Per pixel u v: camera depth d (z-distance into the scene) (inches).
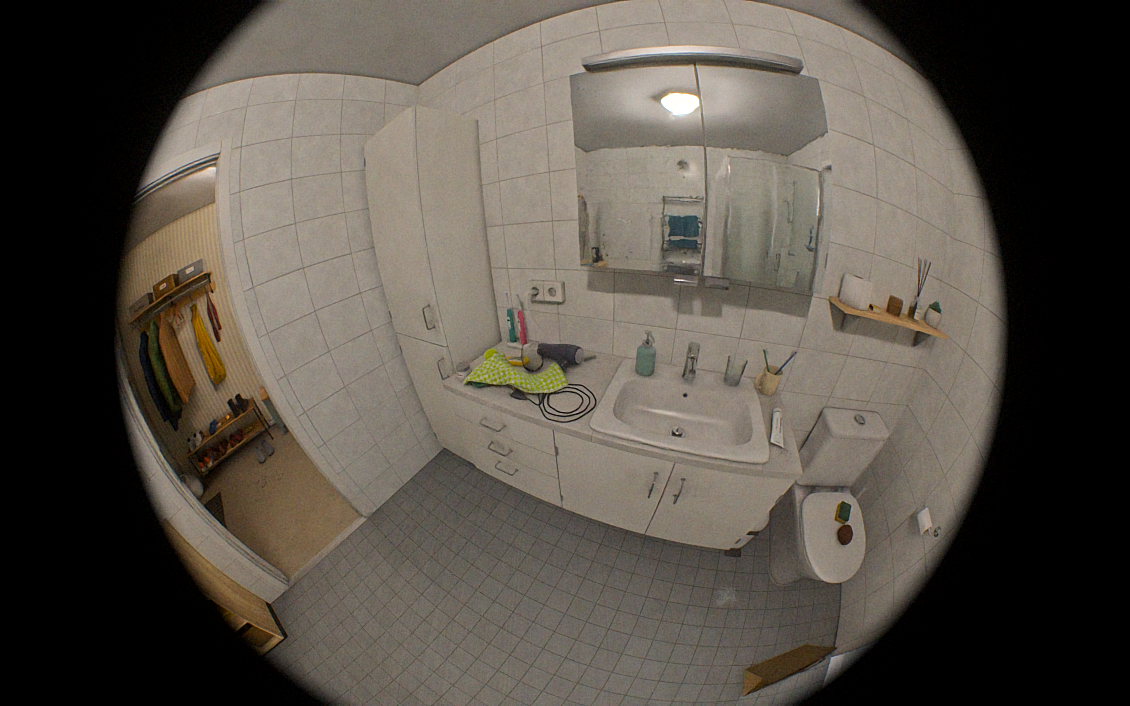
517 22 23.28
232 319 46.91
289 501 37.25
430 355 44.46
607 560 37.15
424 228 33.58
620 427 27.76
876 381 22.10
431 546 38.67
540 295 44.09
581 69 26.44
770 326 30.15
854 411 24.65
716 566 31.07
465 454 56.30
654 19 17.98
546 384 35.49
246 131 11.60
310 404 32.86
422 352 45.56
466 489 53.56
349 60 19.12
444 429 55.68
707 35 16.51
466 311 44.35
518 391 35.14
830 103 12.89
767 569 26.16
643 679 13.41
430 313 39.31
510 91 32.02
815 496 24.44
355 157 32.93
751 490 21.07
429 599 27.53
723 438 29.61
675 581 30.60
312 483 45.78
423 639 19.17
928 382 13.10
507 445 37.19
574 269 41.01
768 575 24.87
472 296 45.15
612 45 22.77
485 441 40.00
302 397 31.43
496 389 36.65
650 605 27.18
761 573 26.00
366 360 44.02
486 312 49.18
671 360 39.61
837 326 24.53
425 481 54.68
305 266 30.28
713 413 32.63
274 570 15.23
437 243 36.28
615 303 40.19
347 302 39.03
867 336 21.85
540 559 38.15
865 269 19.57
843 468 23.25
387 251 39.17
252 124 11.96
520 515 47.67
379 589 26.33
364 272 41.33
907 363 17.45
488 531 43.68
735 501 22.59
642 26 19.38
